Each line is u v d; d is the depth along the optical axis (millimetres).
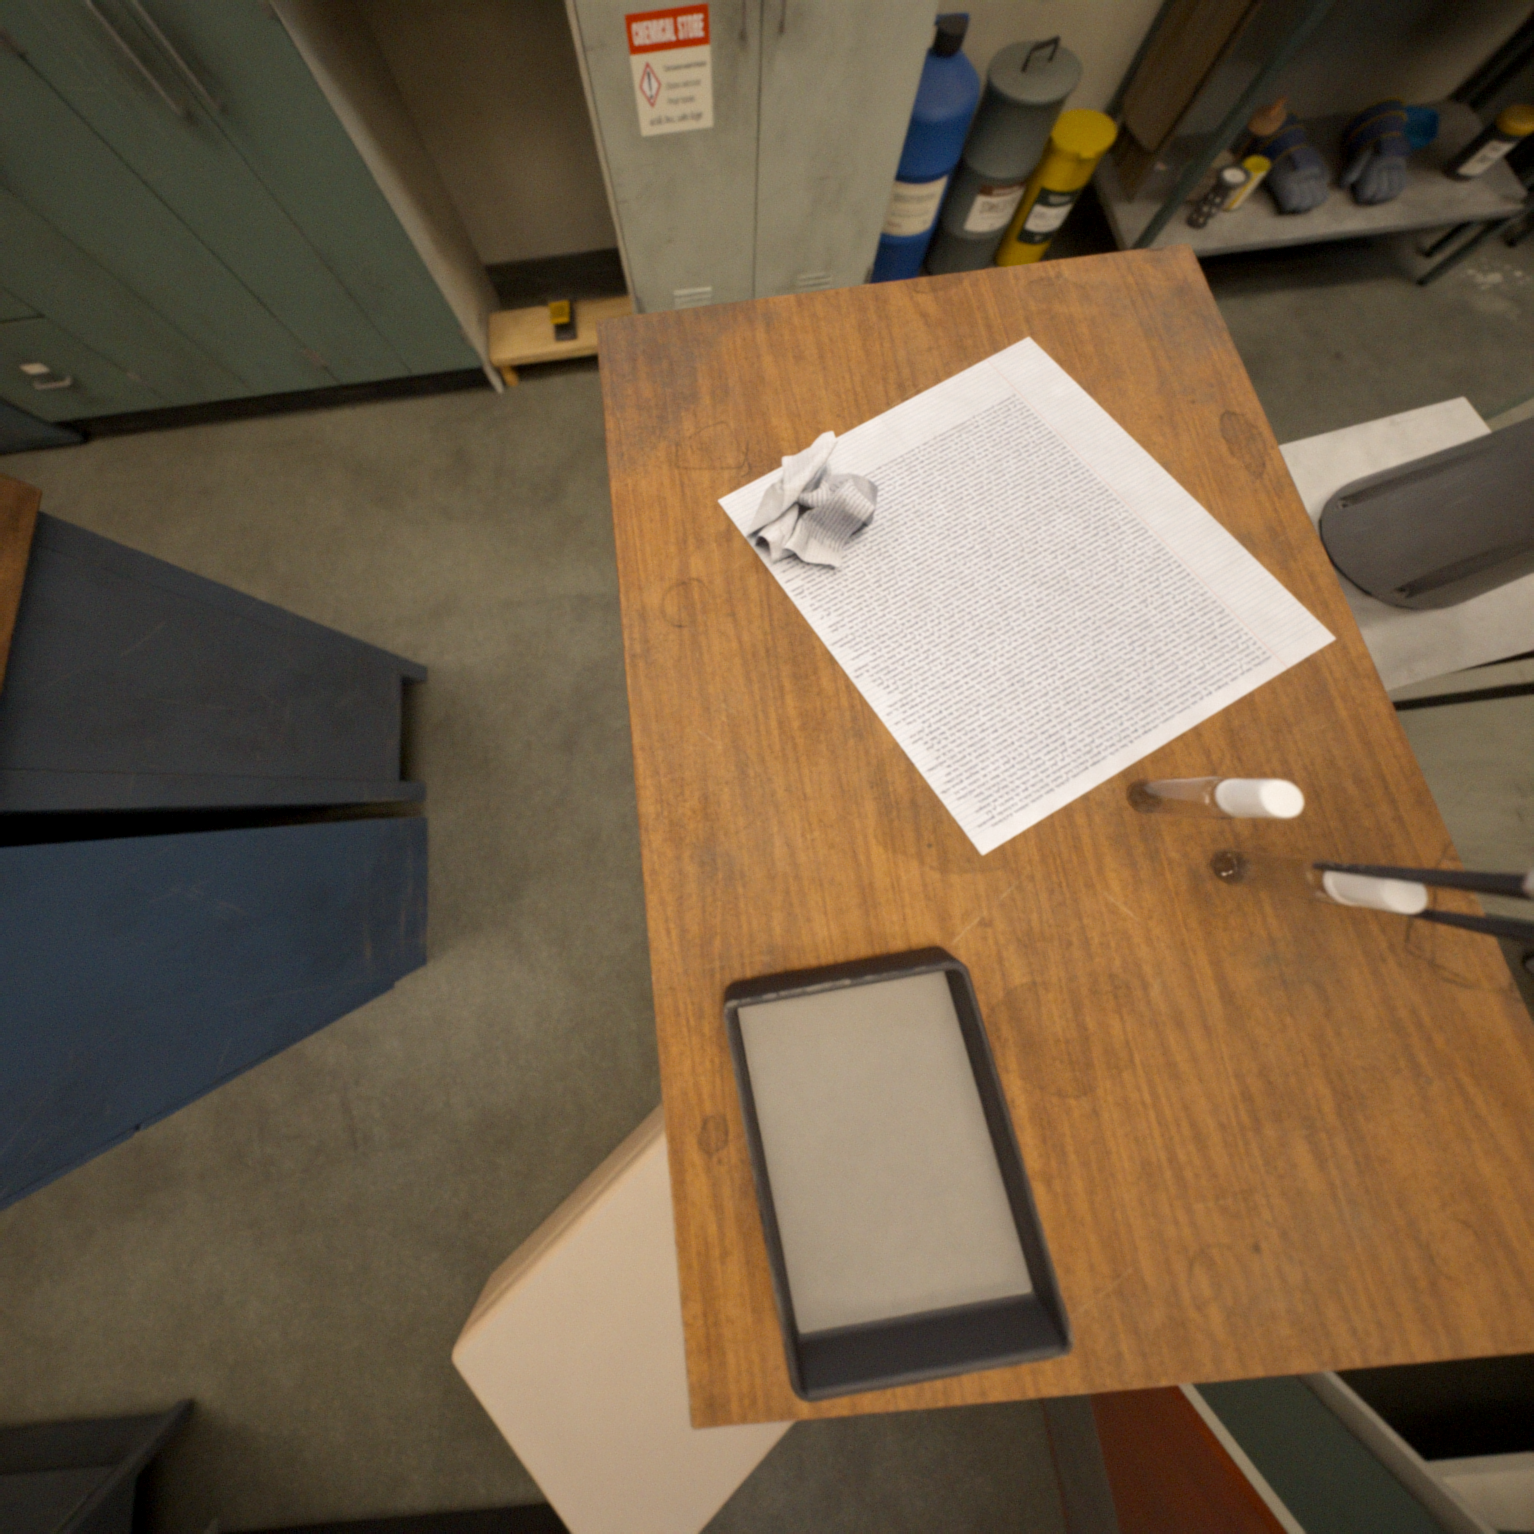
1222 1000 319
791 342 445
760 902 343
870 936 336
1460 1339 278
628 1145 1007
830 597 390
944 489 407
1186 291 440
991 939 332
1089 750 356
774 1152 304
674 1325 864
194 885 693
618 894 1171
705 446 425
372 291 1169
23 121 843
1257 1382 838
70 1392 1005
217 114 860
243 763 790
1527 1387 916
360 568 1389
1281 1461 744
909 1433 938
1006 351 433
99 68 796
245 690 809
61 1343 1024
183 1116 1106
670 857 352
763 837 353
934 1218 294
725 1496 815
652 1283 878
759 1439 826
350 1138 1083
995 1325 272
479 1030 1120
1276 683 361
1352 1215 292
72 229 993
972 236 1336
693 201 1064
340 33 922
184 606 733
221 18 761
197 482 1475
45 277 1068
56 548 597
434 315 1240
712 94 905
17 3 728
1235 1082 309
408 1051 1116
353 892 968
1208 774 350
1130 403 417
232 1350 1009
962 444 415
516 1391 853
